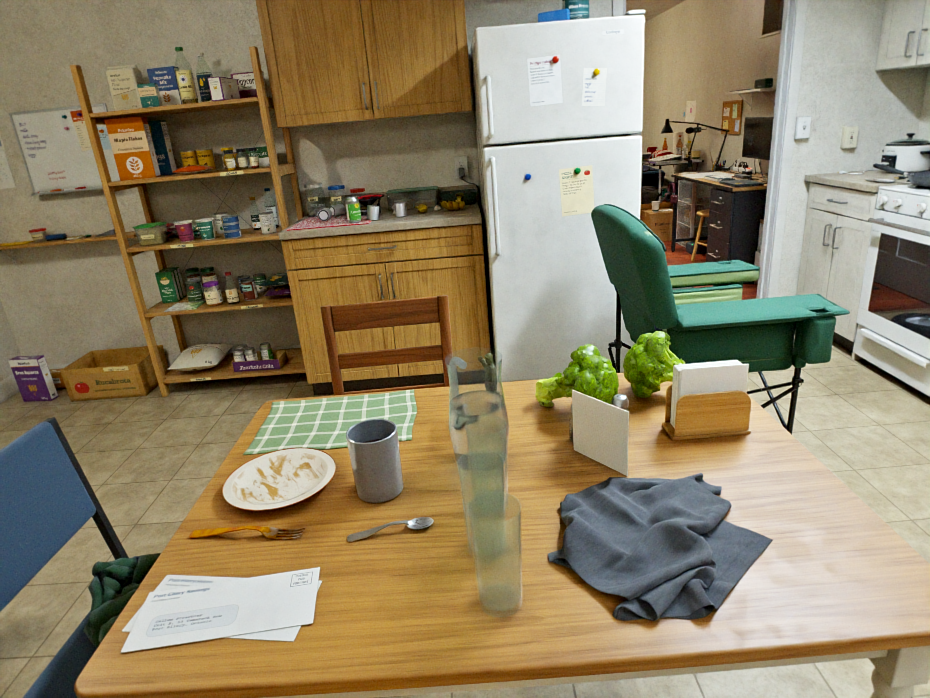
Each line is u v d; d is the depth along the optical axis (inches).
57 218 133.24
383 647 28.00
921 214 99.29
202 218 133.86
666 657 26.35
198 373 133.88
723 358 83.62
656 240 74.15
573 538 32.33
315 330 118.77
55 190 128.82
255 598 31.52
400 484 39.56
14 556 41.23
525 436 45.72
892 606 27.68
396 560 33.67
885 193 107.55
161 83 118.52
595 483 39.17
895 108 127.53
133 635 29.66
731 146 220.10
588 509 35.59
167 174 125.01
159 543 83.20
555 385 48.53
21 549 41.90
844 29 121.78
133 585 44.95
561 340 114.83
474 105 122.64
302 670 27.10
